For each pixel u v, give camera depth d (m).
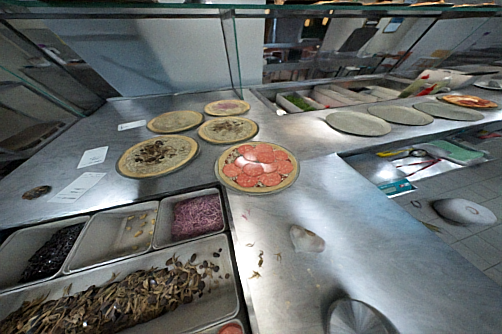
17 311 0.253
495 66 1.364
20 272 0.277
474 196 1.161
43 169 0.399
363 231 0.259
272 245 0.244
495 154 1.543
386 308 0.186
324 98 0.939
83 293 0.267
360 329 0.169
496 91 0.821
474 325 0.174
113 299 0.253
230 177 0.350
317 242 0.207
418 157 0.602
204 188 0.358
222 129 0.523
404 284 0.203
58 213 0.297
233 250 0.283
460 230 0.966
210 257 0.311
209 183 0.350
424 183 1.269
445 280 0.206
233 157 0.408
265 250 0.239
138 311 0.240
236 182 0.339
